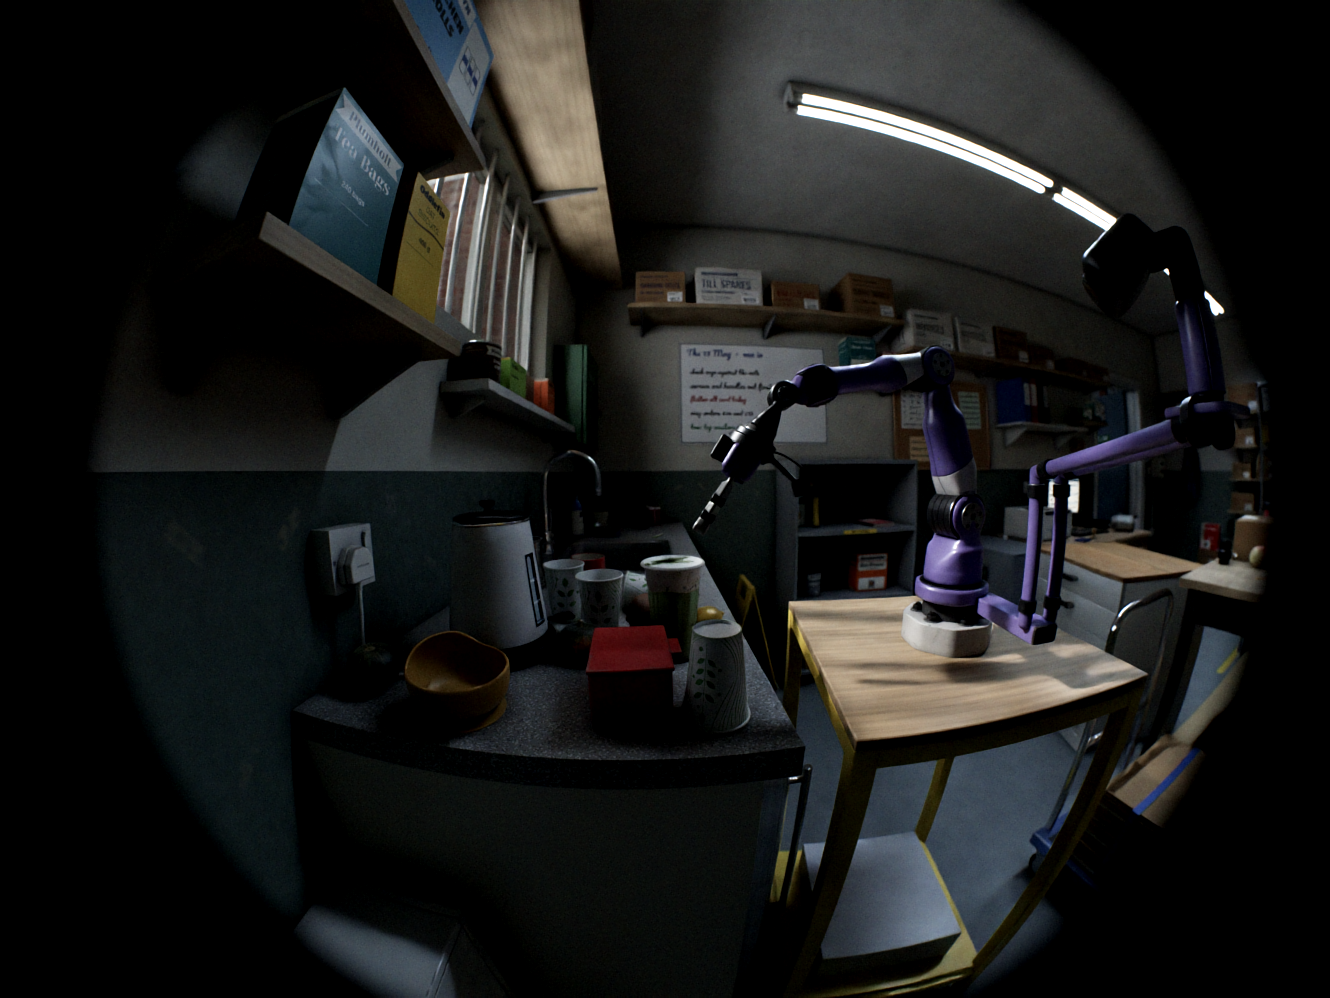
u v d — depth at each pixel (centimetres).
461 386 73.5
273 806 22.8
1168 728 76.7
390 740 31.5
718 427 221.8
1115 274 16.2
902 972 37.3
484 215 90.3
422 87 29.7
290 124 17.6
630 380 218.7
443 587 73.6
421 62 25.9
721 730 37.1
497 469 106.1
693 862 33.7
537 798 32.5
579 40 60.1
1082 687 31.6
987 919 48.4
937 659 47.7
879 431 227.9
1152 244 13.4
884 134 127.6
